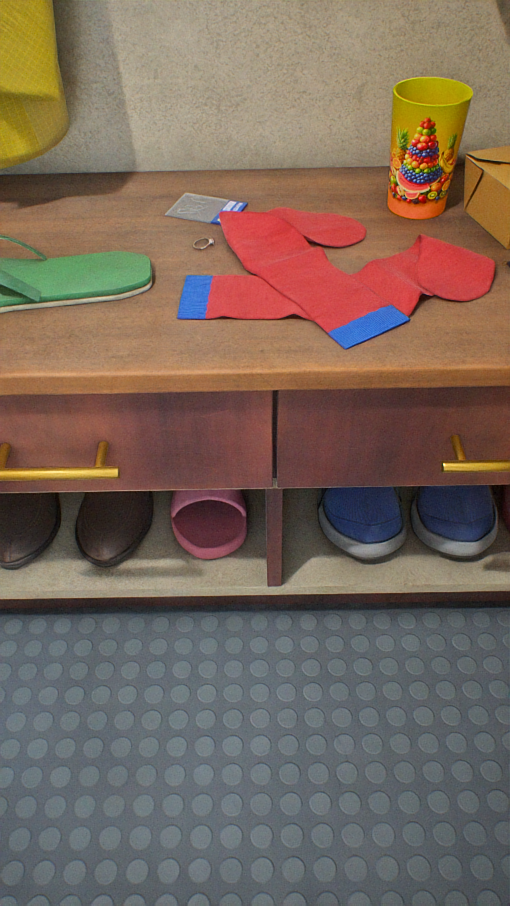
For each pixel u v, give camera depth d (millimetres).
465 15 798
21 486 760
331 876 774
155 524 1002
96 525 952
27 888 772
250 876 776
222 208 839
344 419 695
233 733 885
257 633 980
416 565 945
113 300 716
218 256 771
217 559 958
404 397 676
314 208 841
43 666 952
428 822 810
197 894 765
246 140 894
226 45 818
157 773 853
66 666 951
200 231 809
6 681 938
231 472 747
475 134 890
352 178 892
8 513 966
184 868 783
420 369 637
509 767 850
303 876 775
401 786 837
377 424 700
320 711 902
